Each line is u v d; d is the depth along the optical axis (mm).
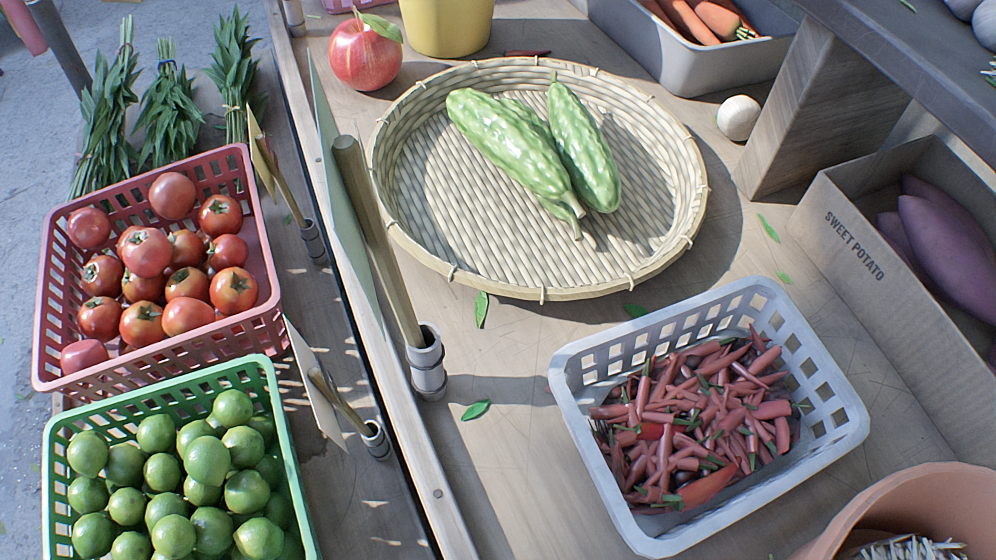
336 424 421
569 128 452
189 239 634
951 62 280
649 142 529
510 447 354
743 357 364
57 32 877
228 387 544
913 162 492
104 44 1836
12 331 1085
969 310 356
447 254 440
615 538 320
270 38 1811
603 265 439
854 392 321
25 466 905
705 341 400
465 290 425
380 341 377
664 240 454
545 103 560
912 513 286
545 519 326
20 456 915
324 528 532
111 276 604
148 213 778
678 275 440
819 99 401
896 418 366
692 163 476
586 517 327
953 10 318
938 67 273
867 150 523
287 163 845
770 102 426
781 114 419
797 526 321
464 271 392
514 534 320
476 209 469
